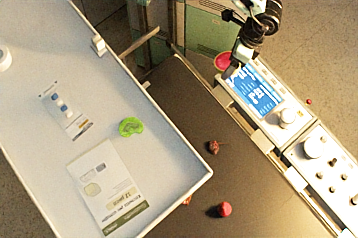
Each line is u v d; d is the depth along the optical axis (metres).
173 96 1.571
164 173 0.864
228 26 1.823
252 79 1.682
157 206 0.840
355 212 1.491
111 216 0.831
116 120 0.904
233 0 1.120
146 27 2.041
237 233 1.397
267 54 2.661
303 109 1.647
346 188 1.527
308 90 2.574
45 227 2.281
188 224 1.408
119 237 0.819
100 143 0.885
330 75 2.611
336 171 1.551
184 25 1.947
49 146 0.883
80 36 0.978
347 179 1.539
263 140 1.588
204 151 1.497
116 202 0.840
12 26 0.989
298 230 1.399
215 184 1.456
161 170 0.866
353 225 1.471
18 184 2.365
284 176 1.471
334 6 2.797
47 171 0.864
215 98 1.574
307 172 1.541
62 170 0.865
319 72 2.618
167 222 1.410
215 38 1.929
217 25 1.847
